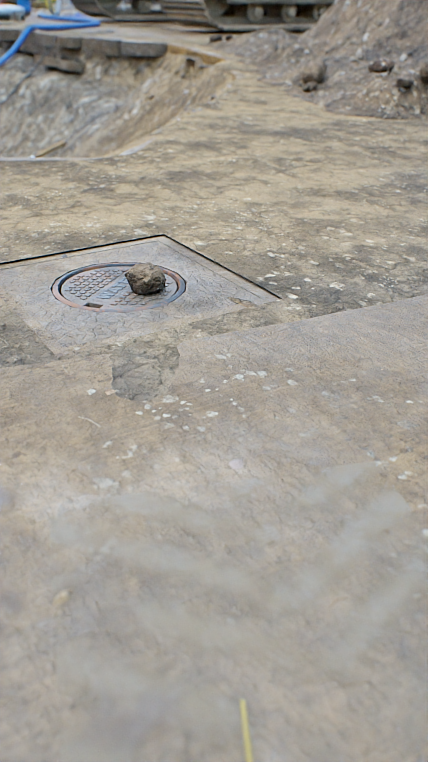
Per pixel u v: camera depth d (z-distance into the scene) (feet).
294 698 1.513
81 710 1.479
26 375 2.738
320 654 1.615
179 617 1.697
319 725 1.459
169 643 1.634
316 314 3.298
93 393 2.627
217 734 1.437
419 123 8.076
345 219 4.634
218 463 2.255
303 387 2.694
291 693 1.524
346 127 7.724
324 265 3.850
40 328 3.113
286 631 1.671
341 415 2.522
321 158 6.292
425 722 1.469
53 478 2.171
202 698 1.505
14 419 2.461
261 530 1.974
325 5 25.050
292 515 2.039
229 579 1.809
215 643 1.632
